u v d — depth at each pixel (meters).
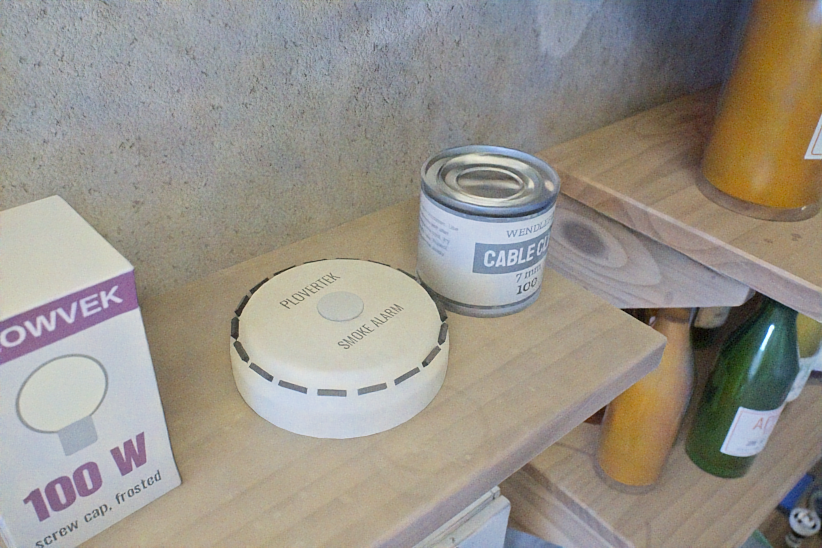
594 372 0.350
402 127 0.457
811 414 0.771
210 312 0.378
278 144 0.399
